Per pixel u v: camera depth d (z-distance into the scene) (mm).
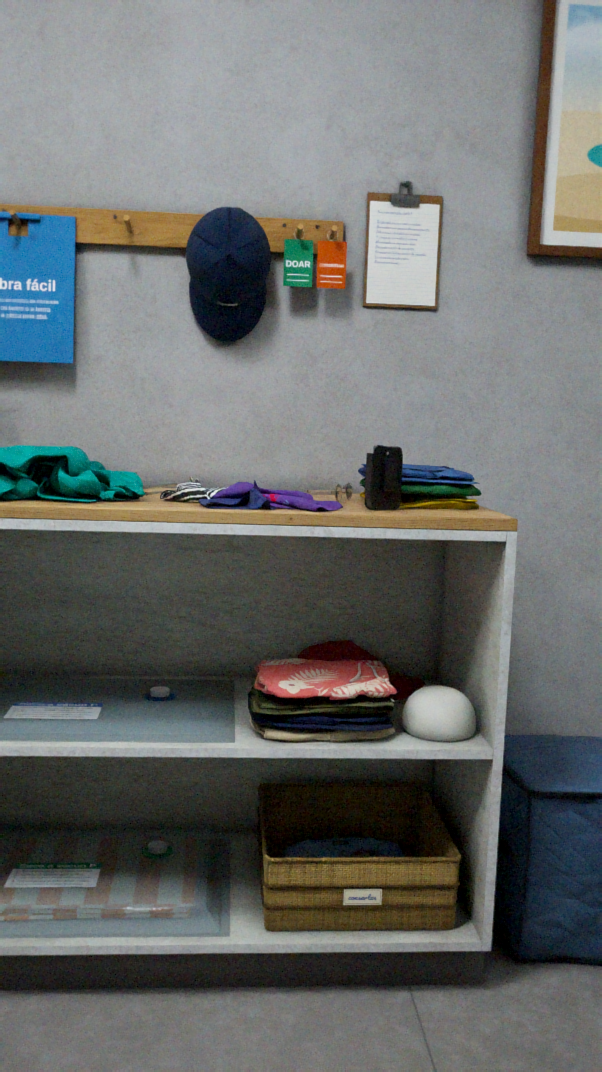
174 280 2010
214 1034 1616
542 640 2171
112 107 1957
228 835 2136
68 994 1712
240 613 2091
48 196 1970
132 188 1980
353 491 2095
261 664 1839
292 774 2146
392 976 1771
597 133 2022
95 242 1973
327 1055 1572
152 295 2010
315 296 2036
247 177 1994
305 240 1975
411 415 2083
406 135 2007
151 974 1736
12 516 1574
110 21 1936
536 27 1999
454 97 2005
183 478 2064
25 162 1958
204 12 1947
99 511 1583
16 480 1671
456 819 1942
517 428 2104
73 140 1960
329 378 2060
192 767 2127
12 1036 1593
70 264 1963
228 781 2137
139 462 2053
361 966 1764
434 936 1746
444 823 2045
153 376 2032
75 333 2009
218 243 1882
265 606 2093
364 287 2035
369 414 2076
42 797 2110
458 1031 1646
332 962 1759
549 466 2120
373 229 2020
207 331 2009
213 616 2087
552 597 2159
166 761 2121
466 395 2087
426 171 2020
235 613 2090
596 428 2117
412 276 2038
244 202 2000
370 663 1856
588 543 2150
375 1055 1577
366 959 1763
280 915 1737
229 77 1967
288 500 1678
